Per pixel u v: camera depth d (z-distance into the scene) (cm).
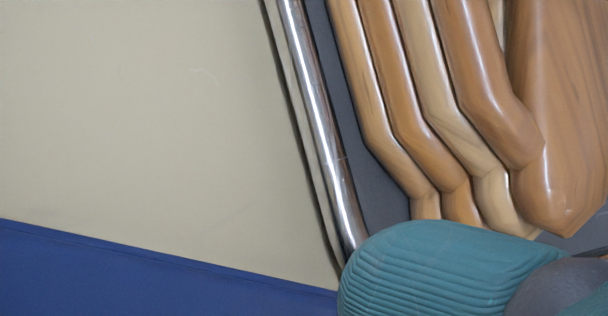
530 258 9.2
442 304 9.1
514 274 9.0
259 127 25.6
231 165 25.0
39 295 19.8
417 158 24.2
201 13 25.5
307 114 24.6
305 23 24.9
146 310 20.7
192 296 21.2
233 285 21.7
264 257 24.9
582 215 22.8
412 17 23.2
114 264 20.6
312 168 24.6
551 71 22.9
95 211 23.2
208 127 24.9
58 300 19.9
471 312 8.9
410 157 24.7
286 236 25.3
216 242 24.4
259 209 25.1
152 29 24.8
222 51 25.5
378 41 24.1
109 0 24.4
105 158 23.5
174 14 25.1
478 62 22.2
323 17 25.6
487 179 23.4
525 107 22.6
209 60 25.3
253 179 25.2
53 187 22.8
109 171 23.5
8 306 19.5
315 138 24.5
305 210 25.7
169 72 24.7
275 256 25.0
